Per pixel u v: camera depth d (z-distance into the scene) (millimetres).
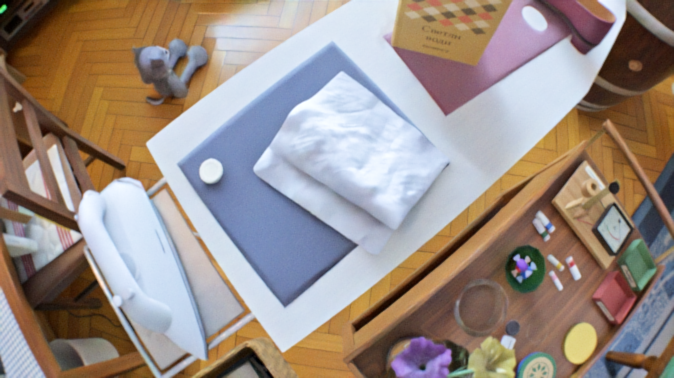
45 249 890
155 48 1258
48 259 883
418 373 380
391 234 506
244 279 495
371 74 559
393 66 562
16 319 571
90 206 413
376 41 572
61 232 902
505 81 559
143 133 1442
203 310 495
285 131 517
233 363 1242
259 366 1183
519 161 1416
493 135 539
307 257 501
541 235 749
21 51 1564
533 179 985
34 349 559
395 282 1320
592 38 519
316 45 570
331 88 547
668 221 700
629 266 735
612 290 724
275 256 501
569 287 730
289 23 1547
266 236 507
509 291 732
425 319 722
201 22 1556
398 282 1320
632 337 1241
